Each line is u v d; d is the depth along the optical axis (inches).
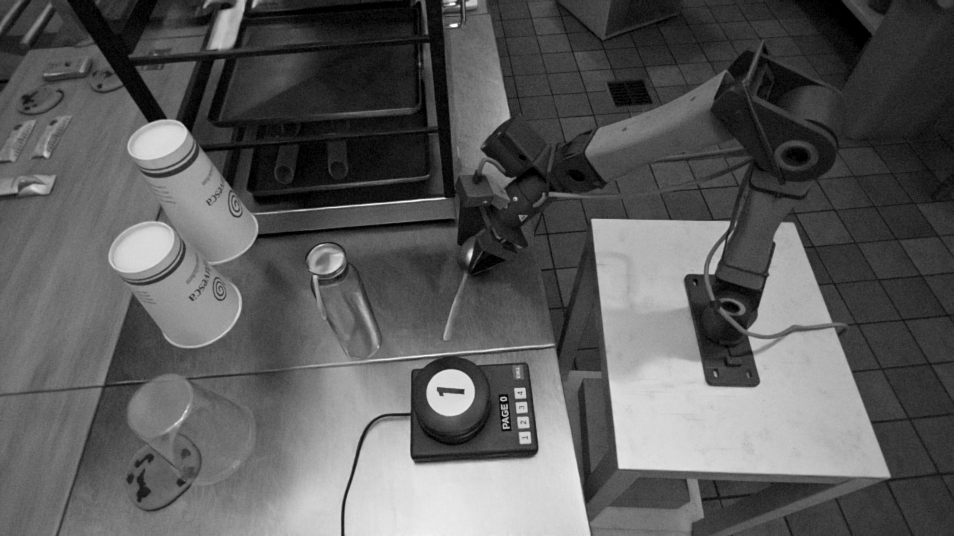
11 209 38.13
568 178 27.29
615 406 29.51
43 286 34.21
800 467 27.39
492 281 33.51
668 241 35.85
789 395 29.58
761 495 37.05
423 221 36.43
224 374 30.44
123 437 28.47
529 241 35.22
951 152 84.22
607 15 98.38
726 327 29.64
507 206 30.06
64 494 26.87
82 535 25.76
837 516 54.99
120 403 29.57
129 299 33.51
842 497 55.97
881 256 73.23
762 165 20.66
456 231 35.86
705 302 32.65
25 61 48.58
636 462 27.78
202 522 25.97
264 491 26.73
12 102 45.18
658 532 49.75
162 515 26.20
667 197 80.38
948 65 74.12
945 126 85.02
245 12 35.66
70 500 26.69
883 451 58.51
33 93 44.80
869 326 67.24
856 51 99.90
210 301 21.44
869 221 76.76
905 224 76.29
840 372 30.25
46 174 40.06
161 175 20.89
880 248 73.99
